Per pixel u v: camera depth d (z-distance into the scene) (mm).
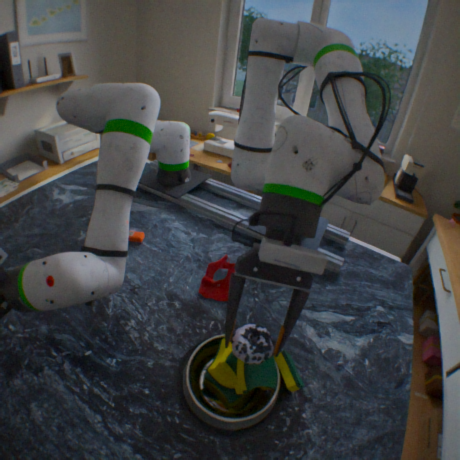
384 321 669
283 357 502
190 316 633
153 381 487
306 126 355
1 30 965
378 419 445
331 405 476
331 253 828
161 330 589
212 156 1748
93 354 507
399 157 1554
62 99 531
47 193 993
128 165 534
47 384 425
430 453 691
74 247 763
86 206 947
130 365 506
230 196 1090
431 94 1233
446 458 416
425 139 1398
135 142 536
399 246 1421
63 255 402
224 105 2113
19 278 381
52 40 1301
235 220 915
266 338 429
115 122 518
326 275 800
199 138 1997
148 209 975
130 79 2155
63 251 742
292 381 461
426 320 1295
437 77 1158
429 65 1145
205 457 378
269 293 721
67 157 1540
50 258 399
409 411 940
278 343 418
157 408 442
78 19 1379
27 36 1130
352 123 431
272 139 716
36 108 1474
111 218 524
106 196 523
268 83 614
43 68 1372
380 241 1472
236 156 745
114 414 414
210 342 525
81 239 797
